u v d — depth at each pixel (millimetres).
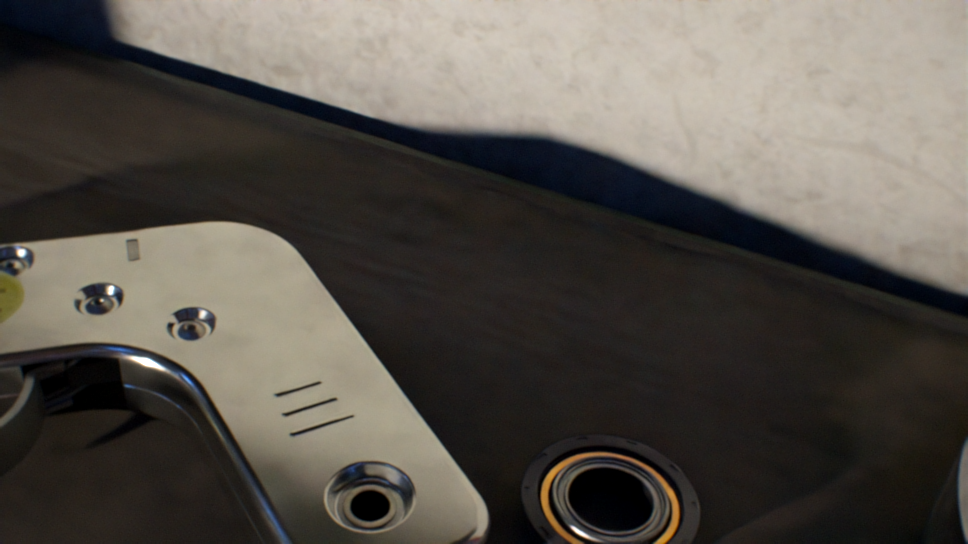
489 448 245
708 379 268
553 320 280
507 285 288
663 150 320
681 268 301
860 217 308
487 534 204
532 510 222
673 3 296
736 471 246
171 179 311
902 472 251
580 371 266
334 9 336
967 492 209
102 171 311
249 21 350
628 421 255
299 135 335
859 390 270
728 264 305
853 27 282
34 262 246
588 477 234
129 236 254
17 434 221
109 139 324
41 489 225
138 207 300
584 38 311
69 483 227
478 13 319
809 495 243
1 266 245
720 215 324
